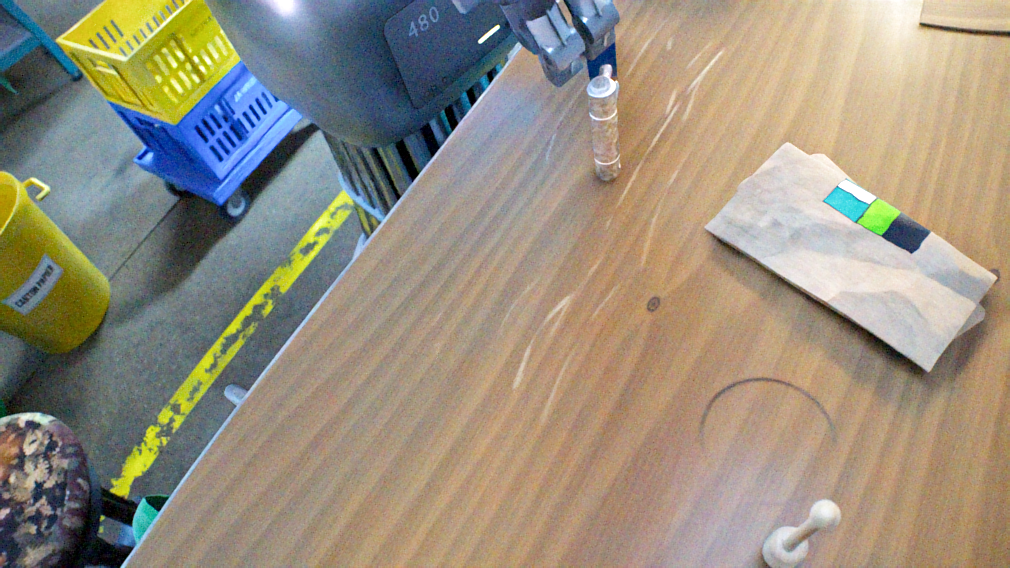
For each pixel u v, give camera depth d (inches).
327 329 19.16
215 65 60.08
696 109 21.01
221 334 62.70
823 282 16.29
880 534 13.24
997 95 18.93
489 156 21.74
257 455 17.34
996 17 20.57
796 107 20.22
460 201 20.90
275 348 60.47
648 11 24.25
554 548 14.57
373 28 26.54
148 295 67.66
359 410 17.47
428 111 31.58
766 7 23.14
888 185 17.98
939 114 18.98
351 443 16.99
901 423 14.42
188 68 63.20
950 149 18.20
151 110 59.30
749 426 15.17
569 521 14.82
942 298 15.05
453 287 19.08
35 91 99.23
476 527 15.17
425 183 21.65
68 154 86.40
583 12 15.90
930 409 14.42
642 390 16.18
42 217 59.56
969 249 16.36
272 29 26.21
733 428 15.22
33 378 64.86
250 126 66.32
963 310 14.78
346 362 18.40
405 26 27.47
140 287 68.58
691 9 23.84
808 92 20.47
